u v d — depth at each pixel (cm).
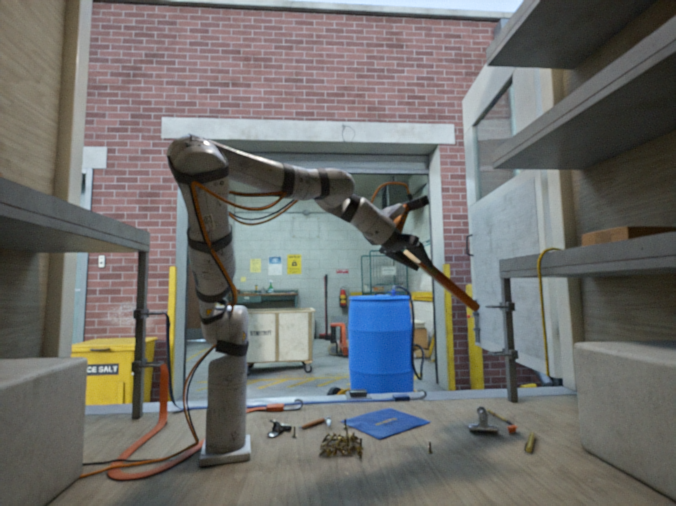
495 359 349.8
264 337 422.8
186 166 60.3
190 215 66.2
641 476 72.0
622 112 92.8
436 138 367.6
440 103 372.6
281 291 764.7
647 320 112.9
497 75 204.1
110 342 291.9
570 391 136.1
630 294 118.7
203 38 358.5
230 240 74.2
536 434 97.3
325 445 90.1
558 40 125.7
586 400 86.0
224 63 357.7
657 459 68.7
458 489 71.2
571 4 109.8
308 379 404.4
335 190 80.7
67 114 130.7
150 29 355.0
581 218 139.5
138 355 115.9
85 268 325.9
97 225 91.4
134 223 334.7
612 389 78.7
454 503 66.6
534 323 168.5
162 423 108.3
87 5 139.5
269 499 68.8
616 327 124.1
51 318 123.2
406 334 289.5
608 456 79.8
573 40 125.8
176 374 334.9
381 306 285.2
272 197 787.3
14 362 74.5
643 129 103.1
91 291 325.4
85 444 95.2
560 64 139.3
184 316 358.1
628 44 118.9
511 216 189.6
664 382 67.3
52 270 124.8
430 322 572.9
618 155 123.0
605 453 80.6
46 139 124.2
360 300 293.0
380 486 72.8
